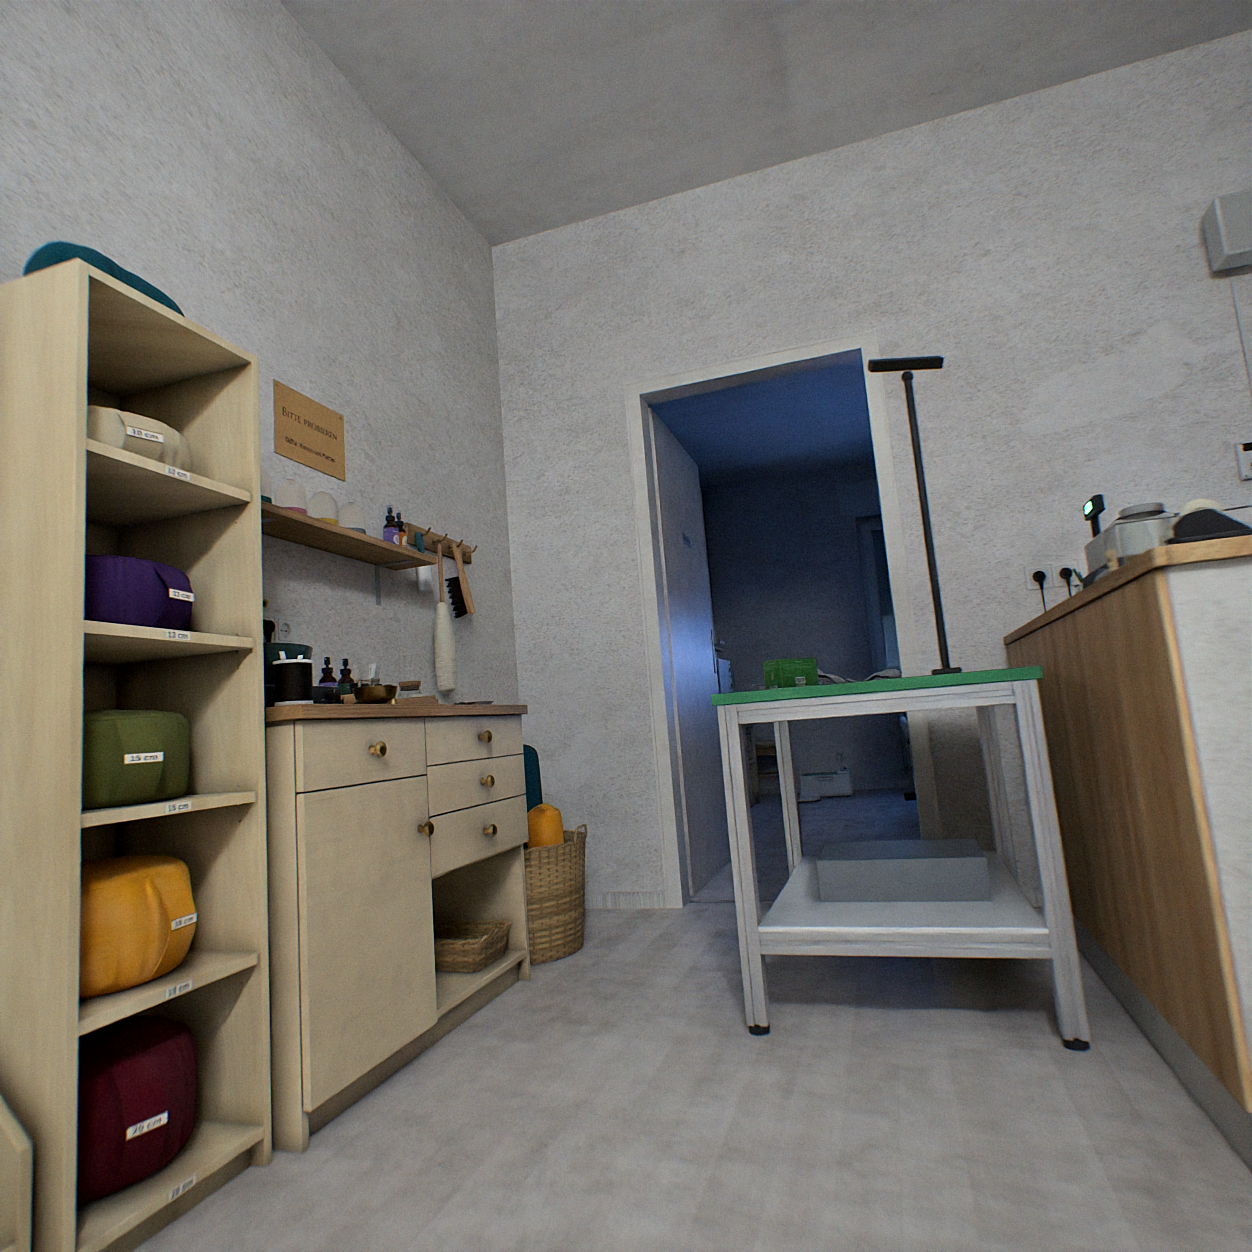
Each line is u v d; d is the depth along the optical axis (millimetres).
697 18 2581
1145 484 2754
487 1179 1300
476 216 3475
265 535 2096
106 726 1283
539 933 2485
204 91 2072
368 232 2730
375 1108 1586
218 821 1499
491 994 2177
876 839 4342
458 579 2960
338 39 2556
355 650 2398
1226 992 1158
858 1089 1509
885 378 3071
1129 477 2772
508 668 3360
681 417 5949
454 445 3137
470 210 3433
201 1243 1188
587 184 3327
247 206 2176
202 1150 1329
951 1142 1303
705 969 2308
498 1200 1239
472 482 3245
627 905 3162
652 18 2568
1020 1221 1093
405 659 2644
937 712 2889
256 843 1466
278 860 1510
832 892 2004
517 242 3659
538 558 3459
